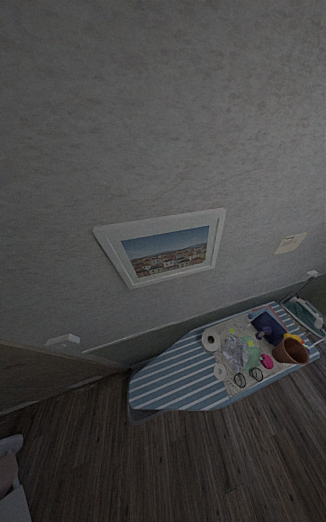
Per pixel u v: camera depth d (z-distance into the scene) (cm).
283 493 86.3
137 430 106.2
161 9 15.1
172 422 108.9
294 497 85.3
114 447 100.5
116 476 91.8
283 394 119.5
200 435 103.8
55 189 23.0
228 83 20.7
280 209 43.5
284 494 86.0
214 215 34.3
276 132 27.5
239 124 24.7
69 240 29.7
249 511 82.3
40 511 83.5
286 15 18.0
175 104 20.5
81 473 92.8
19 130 17.8
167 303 64.4
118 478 91.2
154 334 88.9
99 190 25.0
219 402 63.5
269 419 109.1
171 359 76.4
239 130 25.3
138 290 50.1
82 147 20.6
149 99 19.4
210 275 58.7
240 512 82.2
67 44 14.9
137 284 44.3
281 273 83.3
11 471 84.3
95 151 21.3
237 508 83.1
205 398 64.6
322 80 23.9
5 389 78.9
